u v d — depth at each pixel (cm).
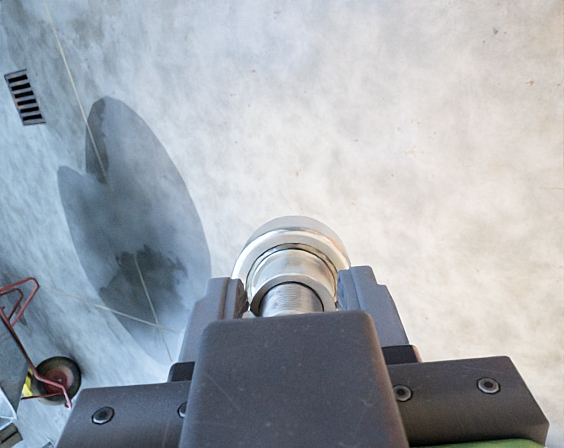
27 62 250.3
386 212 154.5
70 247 312.4
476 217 136.7
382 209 154.9
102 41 205.6
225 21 161.7
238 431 6.8
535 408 9.4
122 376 350.8
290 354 8.1
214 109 181.9
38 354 460.0
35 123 274.6
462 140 130.1
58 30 221.8
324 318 8.9
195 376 8.0
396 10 126.4
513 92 117.5
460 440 9.2
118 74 208.2
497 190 129.9
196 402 7.4
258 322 9.0
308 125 158.9
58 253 328.5
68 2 208.7
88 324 348.9
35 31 233.8
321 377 7.6
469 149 129.9
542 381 145.2
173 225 230.3
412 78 131.4
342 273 15.5
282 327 8.8
